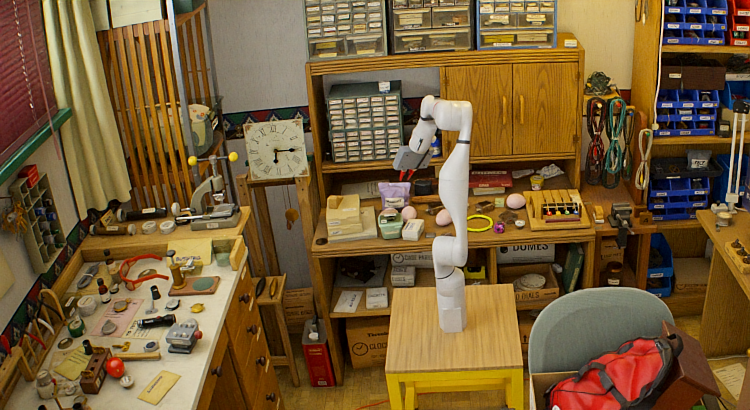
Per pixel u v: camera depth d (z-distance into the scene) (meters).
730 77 2.981
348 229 2.685
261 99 2.917
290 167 2.595
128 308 1.871
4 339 1.438
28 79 1.652
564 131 2.892
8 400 1.478
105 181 2.172
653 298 1.937
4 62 1.502
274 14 2.738
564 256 3.236
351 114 2.787
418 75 2.983
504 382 2.833
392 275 2.942
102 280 1.856
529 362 1.970
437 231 2.752
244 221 2.236
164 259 2.107
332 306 2.833
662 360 1.701
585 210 2.913
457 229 2.224
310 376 2.923
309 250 2.829
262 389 2.246
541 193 2.991
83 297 1.846
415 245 2.675
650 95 2.832
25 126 1.653
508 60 2.710
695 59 2.922
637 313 1.935
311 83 2.628
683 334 1.865
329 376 2.933
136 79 2.105
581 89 2.809
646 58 2.841
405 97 3.025
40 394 1.497
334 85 2.843
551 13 2.732
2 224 1.557
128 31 2.014
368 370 3.073
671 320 1.963
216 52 2.771
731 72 2.996
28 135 1.667
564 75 2.770
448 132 2.822
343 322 3.153
